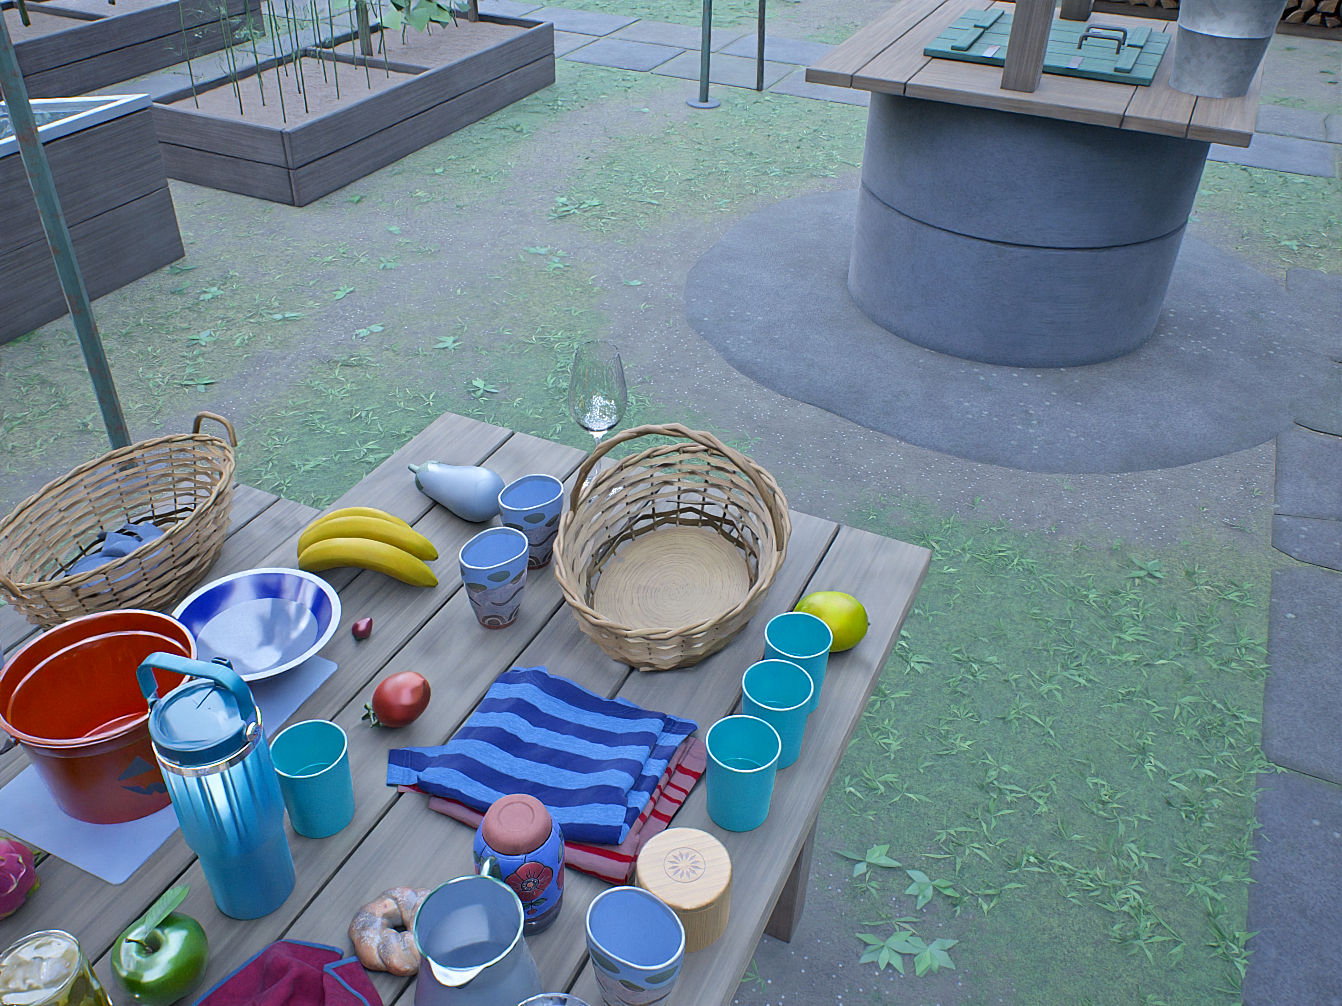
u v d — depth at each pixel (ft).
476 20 19.191
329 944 3.438
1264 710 7.687
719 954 3.438
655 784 3.860
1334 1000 5.964
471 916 3.135
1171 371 11.505
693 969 3.396
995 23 11.800
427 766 3.978
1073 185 10.388
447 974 2.790
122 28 18.698
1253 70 9.958
